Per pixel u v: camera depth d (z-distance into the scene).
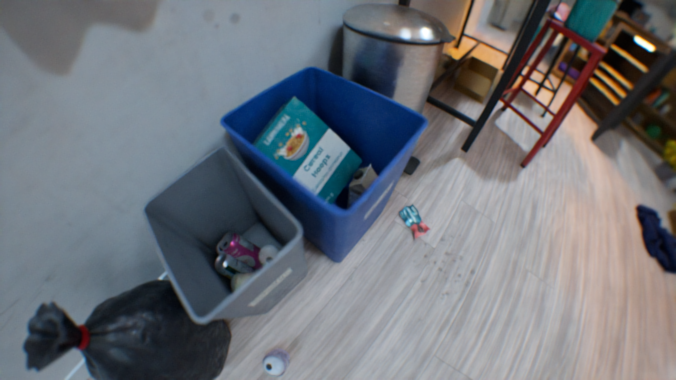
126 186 0.354
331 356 0.539
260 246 0.713
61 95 0.182
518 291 0.627
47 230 0.226
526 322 0.563
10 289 0.171
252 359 0.519
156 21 0.248
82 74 0.196
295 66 0.574
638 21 0.857
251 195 0.570
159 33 0.264
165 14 0.252
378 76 0.534
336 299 0.633
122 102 0.275
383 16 0.448
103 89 0.236
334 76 0.548
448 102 1.210
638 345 0.418
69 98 0.195
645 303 0.508
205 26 0.322
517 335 0.543
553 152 1.039
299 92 0.599
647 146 1.283
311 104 0.668
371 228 0.767
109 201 0.331
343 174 0.653
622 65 1.057
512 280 0.652
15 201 0.165
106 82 0.235
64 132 0.208
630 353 0.411
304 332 0.575
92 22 0.170
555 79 1.727
